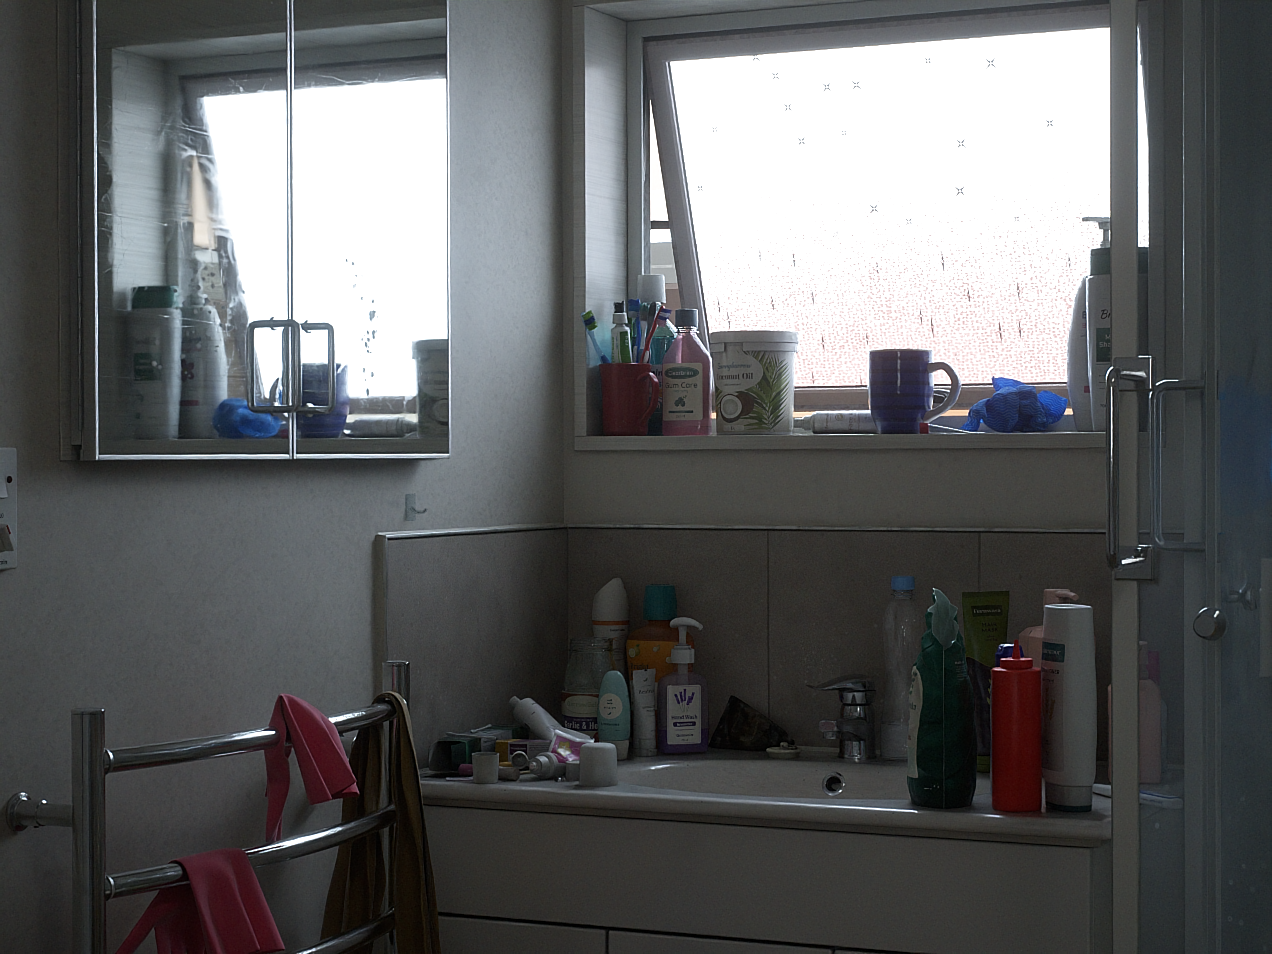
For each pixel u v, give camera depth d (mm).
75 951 2348
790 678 3319
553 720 3214
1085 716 2717
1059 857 2682
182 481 2641
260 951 2478
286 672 2825
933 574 3232
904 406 3251
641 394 3437
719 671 3363
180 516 2638
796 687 3315
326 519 2903
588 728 3268
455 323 3187
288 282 2767
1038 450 3181
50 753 2439
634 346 3486
